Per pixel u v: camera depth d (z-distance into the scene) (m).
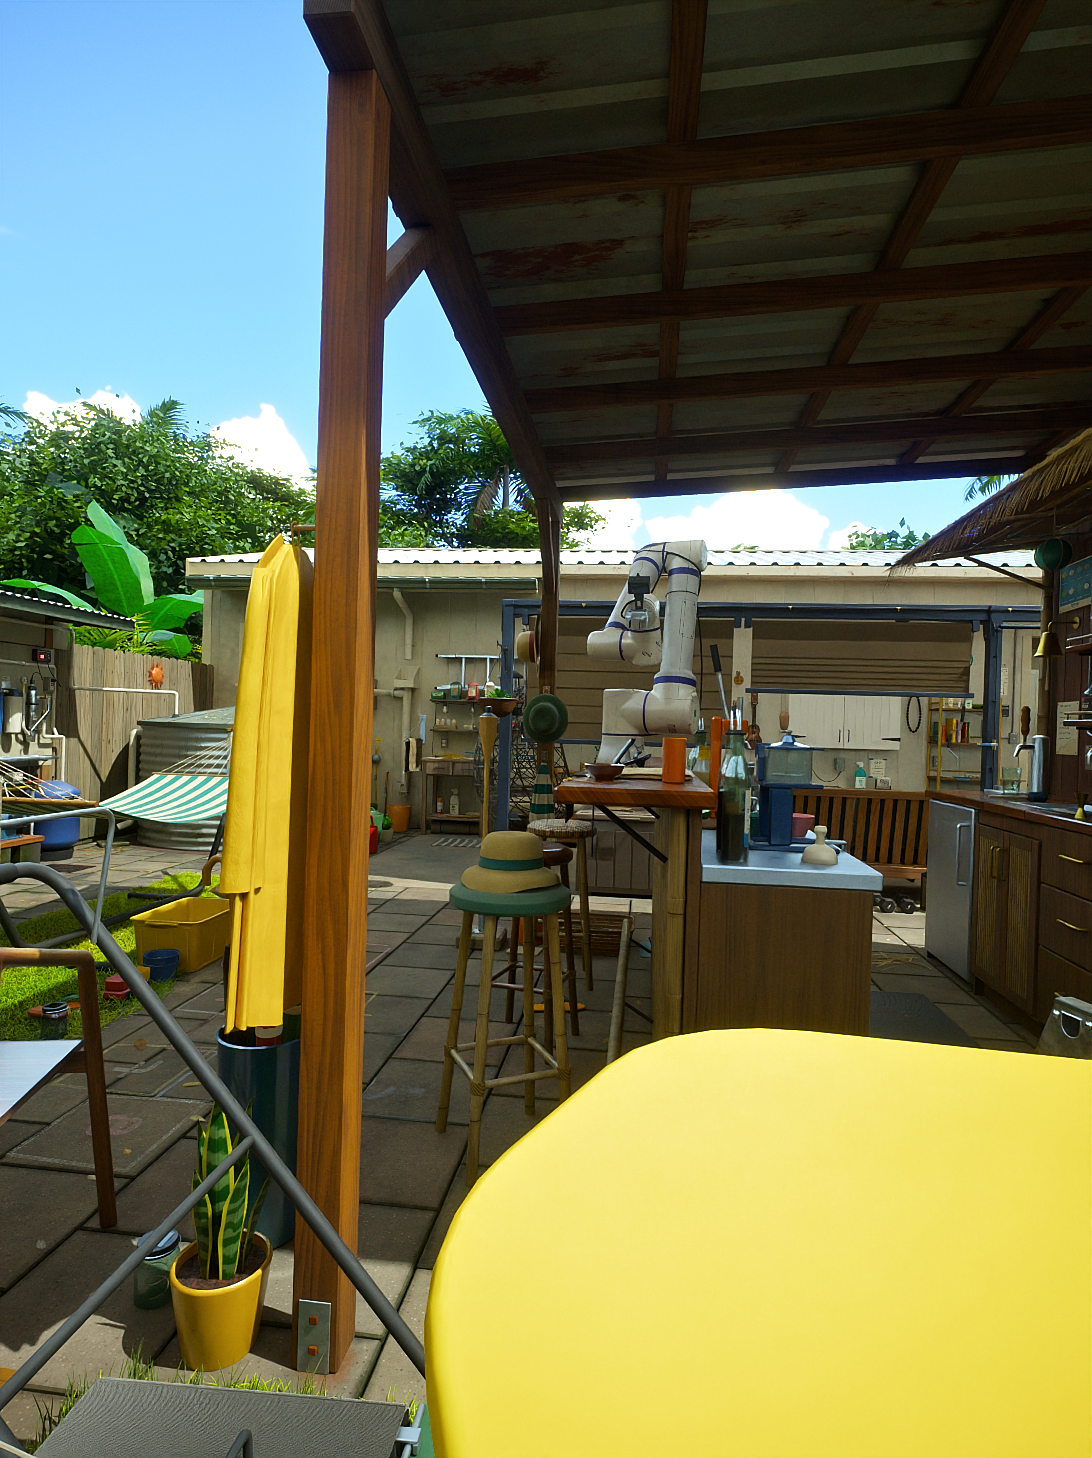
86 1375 1.297
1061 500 3.215
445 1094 2.225
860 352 3.047
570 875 6.188
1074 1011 1.214
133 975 1.102
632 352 2.993
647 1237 0.114
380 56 1.406
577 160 1.908
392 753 8.733
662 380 3.152
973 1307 0.102
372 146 1.386
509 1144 2.180
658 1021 2.223
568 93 1.796
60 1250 1.695
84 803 3.332
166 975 3.400
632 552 11.153
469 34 1.633
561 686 5.553
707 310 2.501
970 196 2.159
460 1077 2.583
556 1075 2.095
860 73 1.741
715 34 1.632
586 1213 0.119
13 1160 2.029
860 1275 0.107
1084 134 1.783
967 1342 0.096
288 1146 1.728
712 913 1.753
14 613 6.111
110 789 7.292
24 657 6.207
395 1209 1.873
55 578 22.410
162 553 23.380
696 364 3.107
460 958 2.209
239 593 8.941
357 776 1.402
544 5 1.582
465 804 8.636
